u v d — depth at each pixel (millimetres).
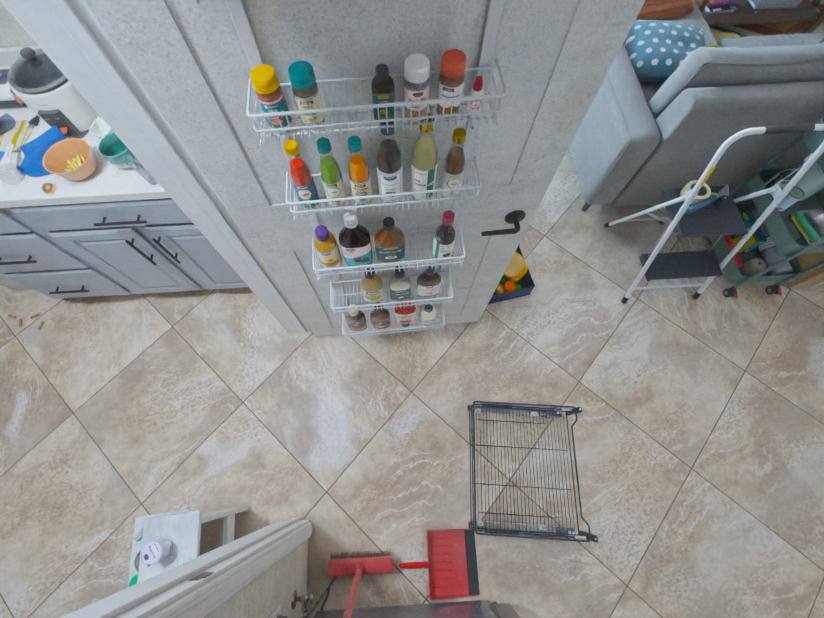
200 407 1937
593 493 1764
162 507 1769
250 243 1269
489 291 1716
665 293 2134
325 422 1901
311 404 1935
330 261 1146
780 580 1629
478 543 1697
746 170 1999
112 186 1325
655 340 2033
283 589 1341
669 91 1755
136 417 1924
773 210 1794
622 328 2061
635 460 1814
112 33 614
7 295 2190
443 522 1729
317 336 2056
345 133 844
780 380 1944
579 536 1616
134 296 2176
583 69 751
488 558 1675
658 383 1948
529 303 2123
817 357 1986
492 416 1899
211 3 592
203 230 1187
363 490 1783
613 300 2123
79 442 1883
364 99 771
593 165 2088
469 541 1696
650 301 2117
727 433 1853
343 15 625
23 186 1331
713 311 2090
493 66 716
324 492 1783
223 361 2025
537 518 1730
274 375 1993
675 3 2256
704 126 1707
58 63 694
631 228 2296
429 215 1146
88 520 1754
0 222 1417
